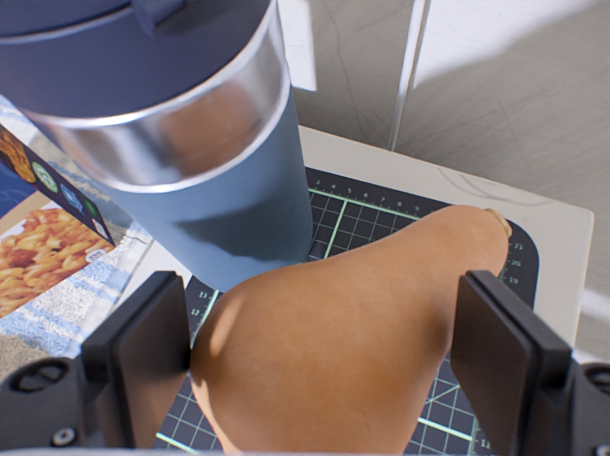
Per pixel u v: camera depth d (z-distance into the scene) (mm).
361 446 88
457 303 107
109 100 75
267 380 87
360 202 230
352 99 348
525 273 202
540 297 198
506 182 358
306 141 255
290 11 293
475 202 224
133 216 130
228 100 89
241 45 82
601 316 503
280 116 113
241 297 106
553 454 67
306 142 255
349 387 88
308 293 101
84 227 203
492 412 85
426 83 299
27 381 67
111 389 75
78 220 197
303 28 302
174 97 81
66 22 60
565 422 64
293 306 97
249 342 92
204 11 70
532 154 316
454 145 345
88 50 65
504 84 271
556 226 213
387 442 91
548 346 69
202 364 100
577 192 331
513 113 289
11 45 63
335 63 320
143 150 90
